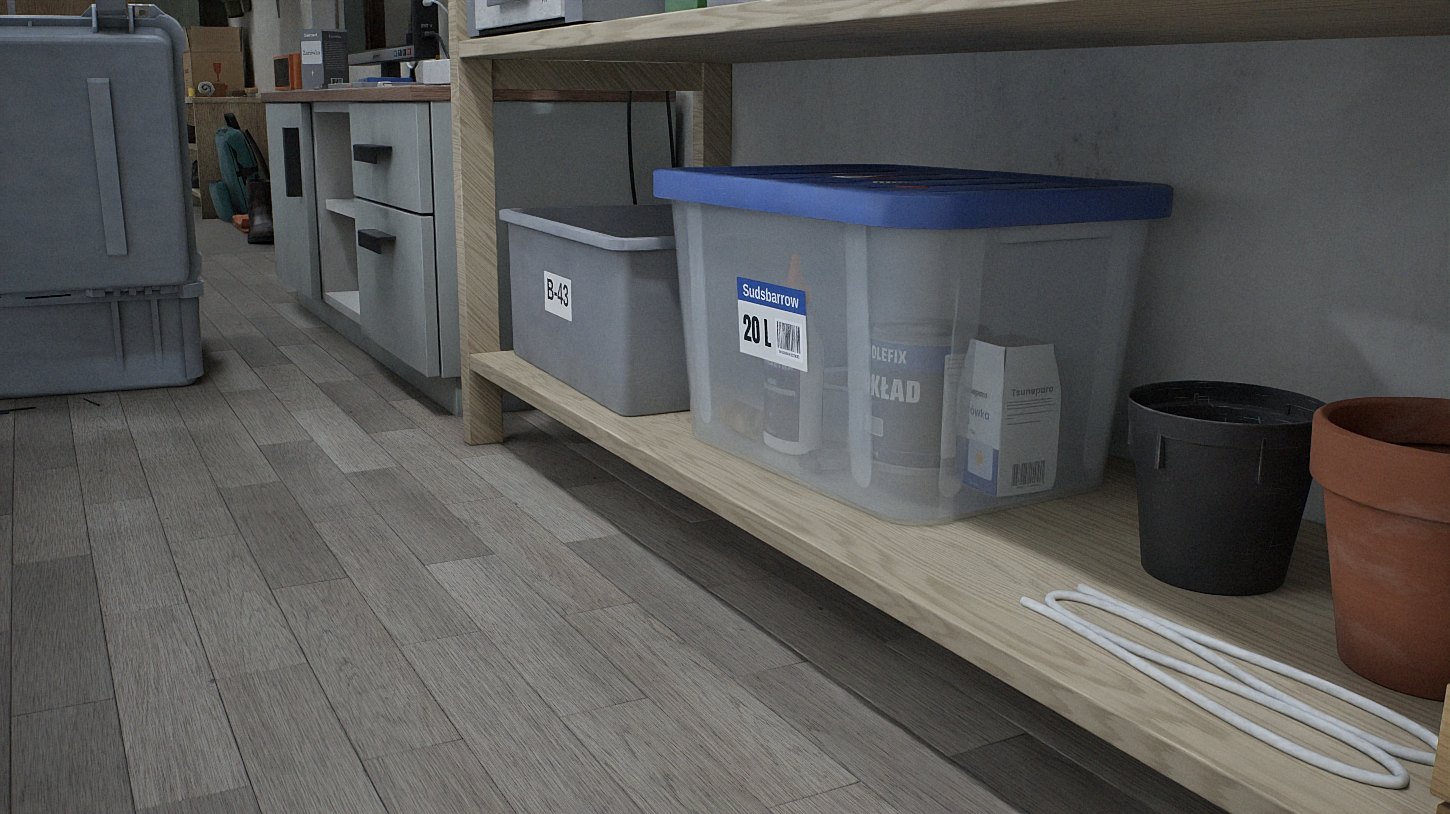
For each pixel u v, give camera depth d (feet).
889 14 2.557
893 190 2.958
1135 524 3.190
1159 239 3.580
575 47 4.048
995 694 3.147
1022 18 2.539
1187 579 2.742
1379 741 2.052
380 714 3.018
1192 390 2.979
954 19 2.598
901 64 4.536
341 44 7.991
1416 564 2.160
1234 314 3.378
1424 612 2.180
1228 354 3.410
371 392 6.373
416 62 8.862
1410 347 2.941
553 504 4.618
